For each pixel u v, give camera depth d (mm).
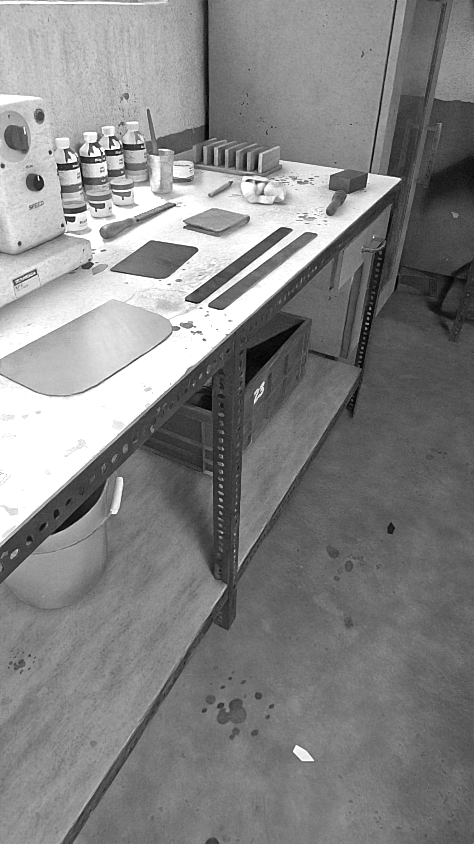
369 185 1406
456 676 1215
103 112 1371
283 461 1497
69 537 977
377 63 1414
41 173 833
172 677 1029
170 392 661
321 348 2021
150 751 1082
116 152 1286
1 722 936
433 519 1595
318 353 2334
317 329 1983
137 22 1368
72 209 1054
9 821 815
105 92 1354
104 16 1265
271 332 1789
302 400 1725
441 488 1698
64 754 898
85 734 925
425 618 1334
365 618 1334
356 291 1825
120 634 1079
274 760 1073
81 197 1230
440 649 1268
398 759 1075
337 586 1407
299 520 1586
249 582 1414
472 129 2578
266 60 1545
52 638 1068
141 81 1458
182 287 879
